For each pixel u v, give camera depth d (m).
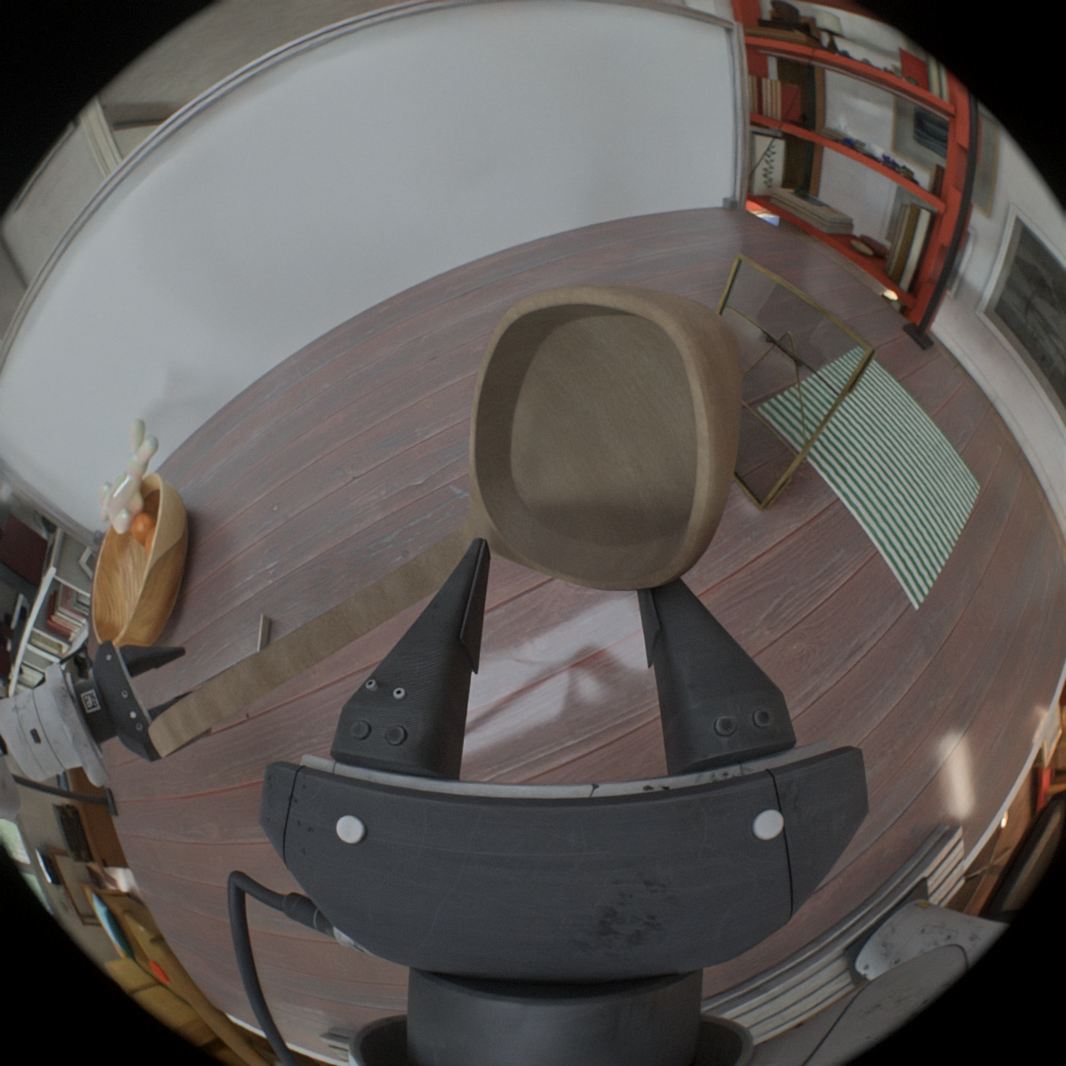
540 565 0.119
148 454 0.390
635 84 0.342
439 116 0.343
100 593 0.368
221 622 0.379
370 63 0.202
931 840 0.129
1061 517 0.559
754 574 0.309
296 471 0.454
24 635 0.534
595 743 0.276
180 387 0.495
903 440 0.329
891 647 0.249
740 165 0.517
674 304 0.054
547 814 0.053
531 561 0.122
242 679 0.123
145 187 0.159
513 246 0.620
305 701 0.323
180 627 0.388
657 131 0.450
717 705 0.069
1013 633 0.187
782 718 0.064
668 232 0.584
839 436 0.347
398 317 0.566
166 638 0.386
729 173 0.560
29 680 0.670
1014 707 0.146
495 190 0.505
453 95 0.313
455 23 0.171
